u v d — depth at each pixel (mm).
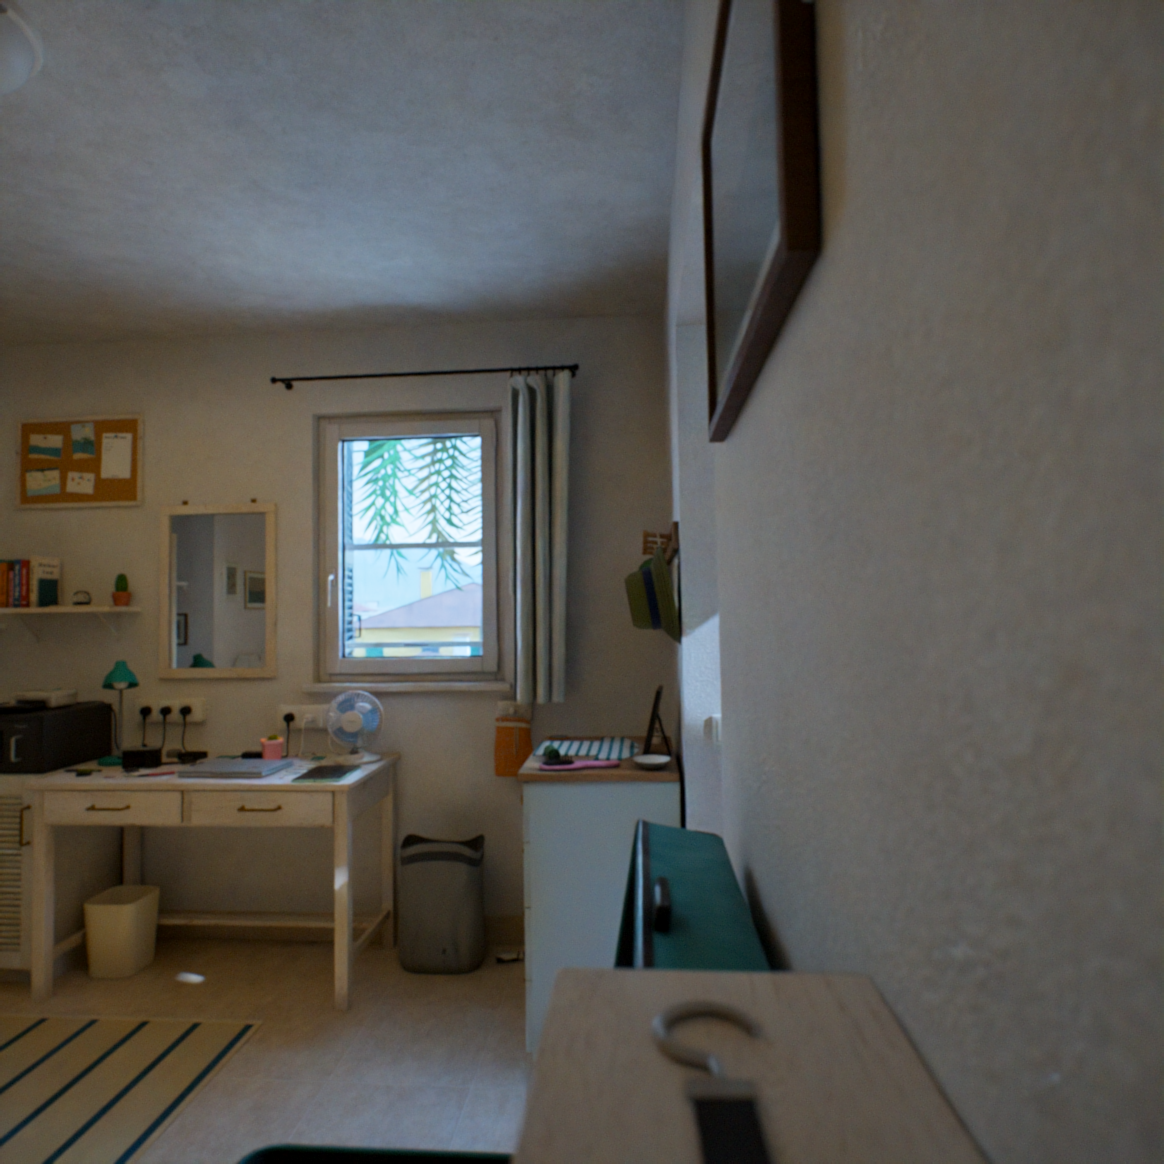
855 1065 309
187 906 3120
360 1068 2192
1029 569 222
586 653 3024
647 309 3009
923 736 308
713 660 2074
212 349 3210
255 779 2610
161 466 3208
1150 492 169
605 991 373
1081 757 197
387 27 1543
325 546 3168
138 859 3104
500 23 1537
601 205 2233
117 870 3109
